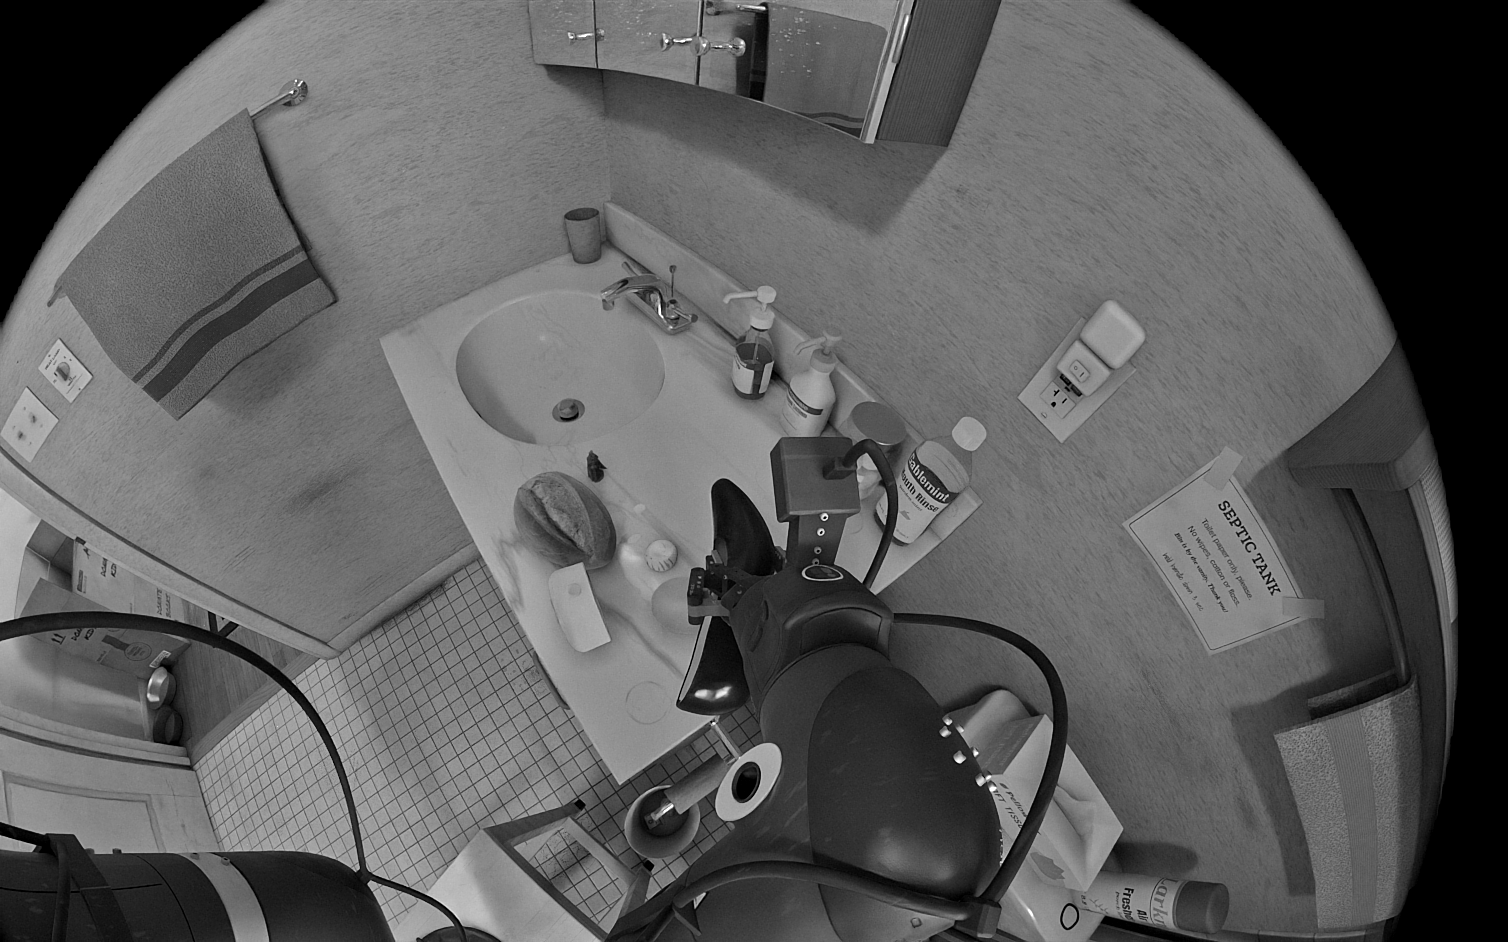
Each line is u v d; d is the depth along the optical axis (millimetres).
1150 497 307
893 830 131
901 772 142
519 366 787
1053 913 486
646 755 467
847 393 562
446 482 561
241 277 360
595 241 705
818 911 145
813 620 209
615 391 788
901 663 868
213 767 1127
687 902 178
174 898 119
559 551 477
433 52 286
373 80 276
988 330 360
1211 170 90
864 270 431
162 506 544
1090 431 330
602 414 775
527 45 348
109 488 418
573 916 552
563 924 544
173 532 599
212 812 1076
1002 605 559
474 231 612
